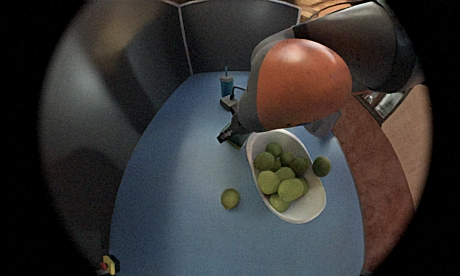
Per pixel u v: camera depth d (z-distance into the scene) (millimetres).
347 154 1058
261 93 113
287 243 169
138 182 287
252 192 302
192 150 410
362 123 775
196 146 424
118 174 261
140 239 133
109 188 188
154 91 539
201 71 1081
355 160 863
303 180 222
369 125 642
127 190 249
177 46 665
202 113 568
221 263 137
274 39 103
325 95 59
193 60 953
